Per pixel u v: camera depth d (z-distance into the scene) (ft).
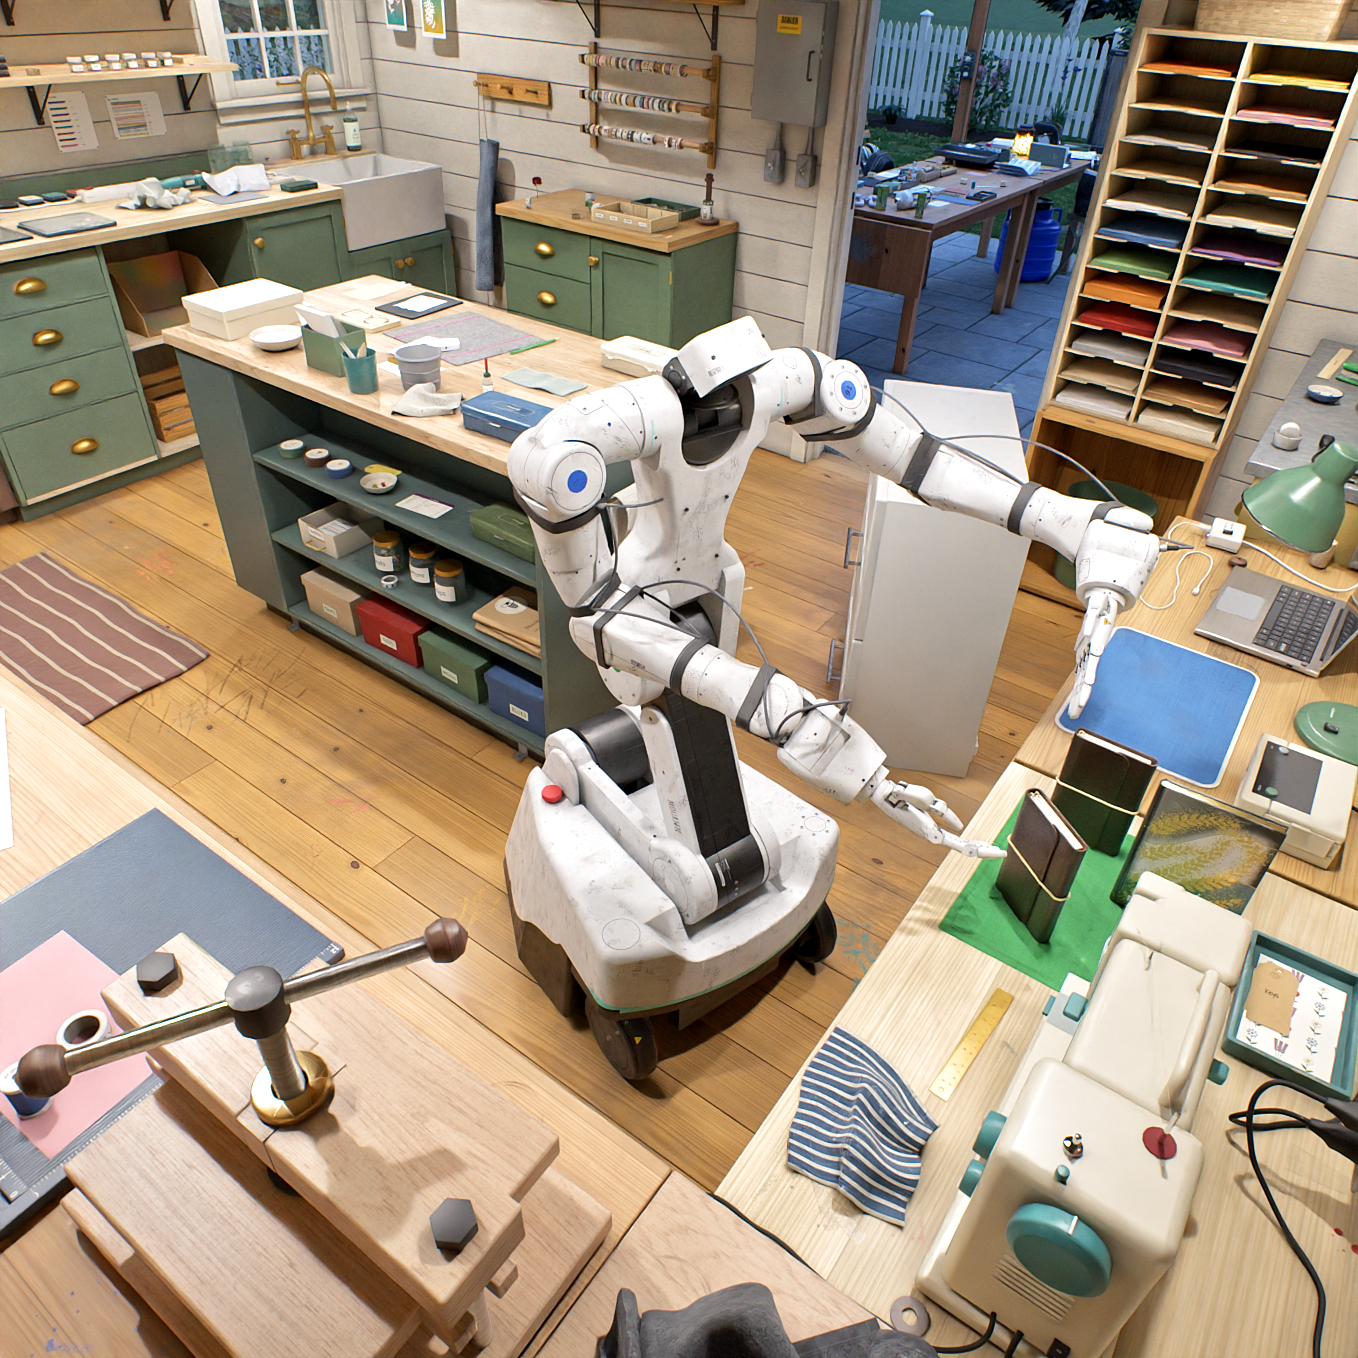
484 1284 1.999
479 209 14.144
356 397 7.291
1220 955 2.977
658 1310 2.433
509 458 4.203
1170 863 4.039
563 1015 6.246
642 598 4.723
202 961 2.455
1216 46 8.737
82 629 9.654
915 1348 2.325
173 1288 2.110
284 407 8.632
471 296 15.635
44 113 11.414
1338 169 8.663
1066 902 4.284
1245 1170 3.359
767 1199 3.220
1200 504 9.888
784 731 4.130
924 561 7.373
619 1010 5.737
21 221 10.778
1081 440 11.097
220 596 10.263
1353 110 7.940
